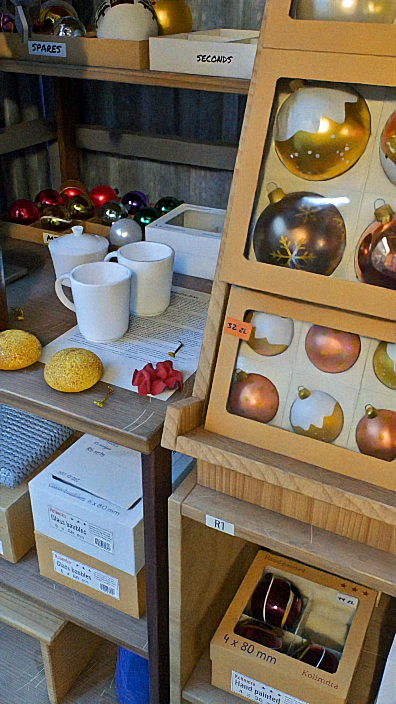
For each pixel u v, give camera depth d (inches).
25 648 54.35
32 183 60.54
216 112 53.77
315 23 24.02
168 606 36.33
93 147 58.07
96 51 40.18
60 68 41.13
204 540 34.16
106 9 39.46
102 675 52.38
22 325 37.93
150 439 29.20
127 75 39.22
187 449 27.55
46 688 51.35
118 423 29.89
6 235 50.38
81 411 30.66
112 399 31.55
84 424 30.44
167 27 43.03
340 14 24.14
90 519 37.22
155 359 34.79
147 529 32.39
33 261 46.21
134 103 56.29
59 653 48.42
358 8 23.96
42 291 41.95
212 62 37.34
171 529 31.05
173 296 41.53
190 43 37.52
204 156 53.50
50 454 45.24
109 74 39.74
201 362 29.54
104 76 39.96
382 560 27.24
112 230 46.42
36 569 42.55
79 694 50.97
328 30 23.85
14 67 42.68
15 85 54.90
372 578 26.58
